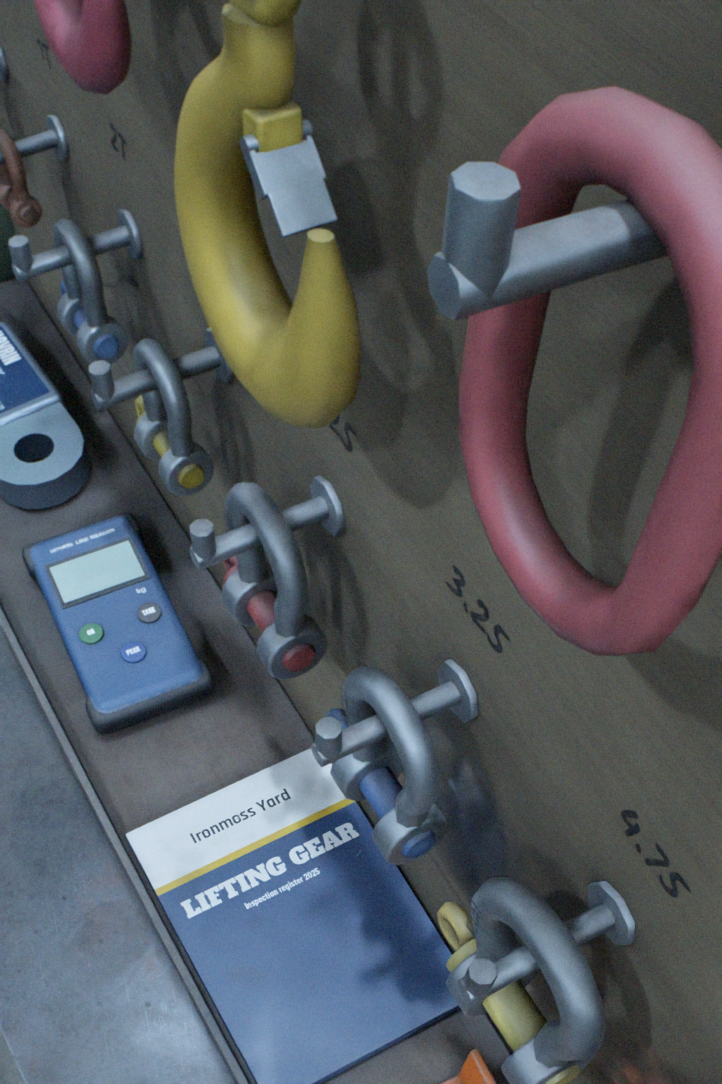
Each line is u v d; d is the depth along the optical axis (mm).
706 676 327
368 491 493
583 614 272
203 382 637
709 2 202
